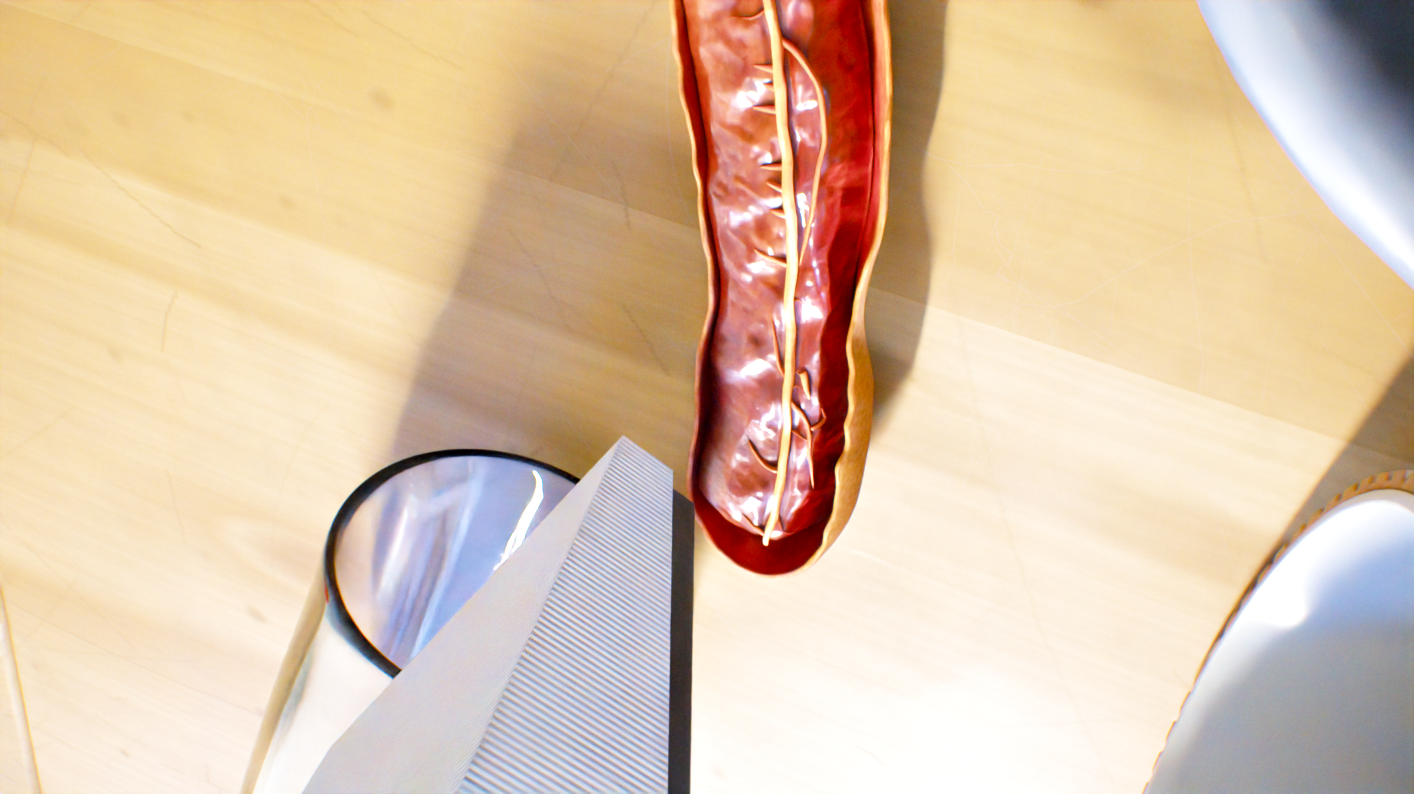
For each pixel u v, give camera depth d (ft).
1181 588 0.722
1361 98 0.285
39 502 1.077
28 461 1.058
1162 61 0.605
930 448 0.742
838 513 0.712
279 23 0.777
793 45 0.611
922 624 0.799
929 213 0.680
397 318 0.846
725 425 0.730
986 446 0.728
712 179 0.669
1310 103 0.287
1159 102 0.613
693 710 0.905
